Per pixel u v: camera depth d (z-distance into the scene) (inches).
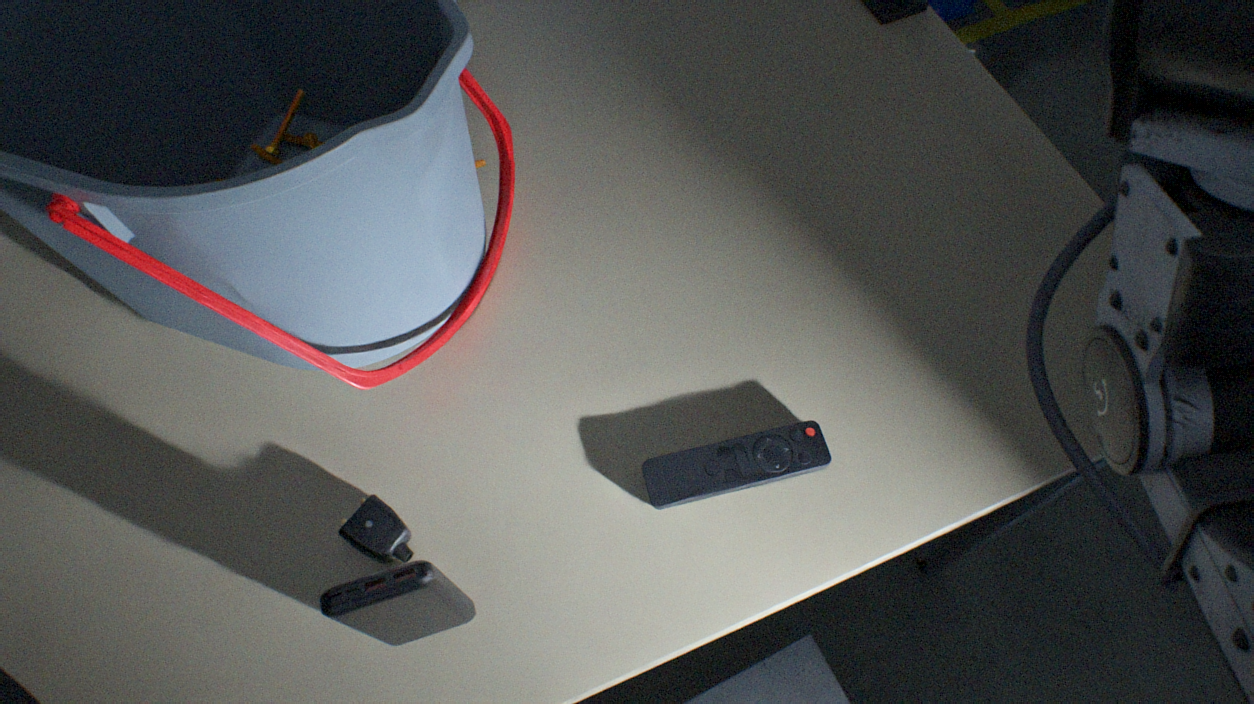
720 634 22.90
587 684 22.10
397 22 25.48
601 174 30.53
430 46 25.07
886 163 30.57
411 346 27.06
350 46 27.39
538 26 34.44
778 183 30.20
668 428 25.63
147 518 24.50
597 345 27.08
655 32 34.14
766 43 33.73
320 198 19.10
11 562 23.90
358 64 28.05
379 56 27.33
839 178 30.27
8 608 23.26
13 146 22.48
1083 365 12.33
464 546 23.96
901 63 33.07
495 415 25.94
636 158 30.88
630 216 29.58
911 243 28.82
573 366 26.72
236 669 22.40
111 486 25.00
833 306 27.64
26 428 25.98
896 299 27.73
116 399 26.42
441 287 25.86
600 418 25.83
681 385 26.33
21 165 17.73
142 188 17.34
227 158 30.16
